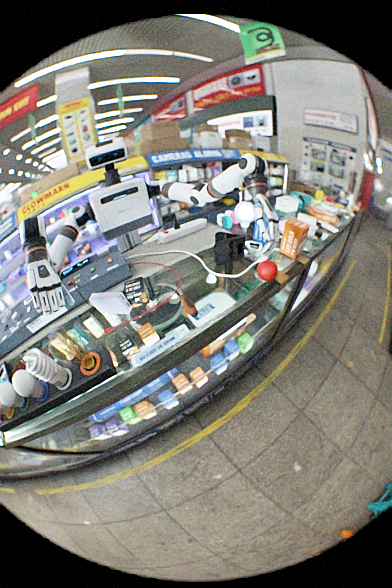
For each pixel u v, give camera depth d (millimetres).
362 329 1212
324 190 2624
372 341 1091
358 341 1140
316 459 595
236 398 1042
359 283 1660
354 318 1322
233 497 532
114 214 690
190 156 1363
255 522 338
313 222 690
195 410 939
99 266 478
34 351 207
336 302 1505
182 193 644
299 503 371
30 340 357
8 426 154
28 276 248
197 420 959
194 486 619
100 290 463
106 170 585
